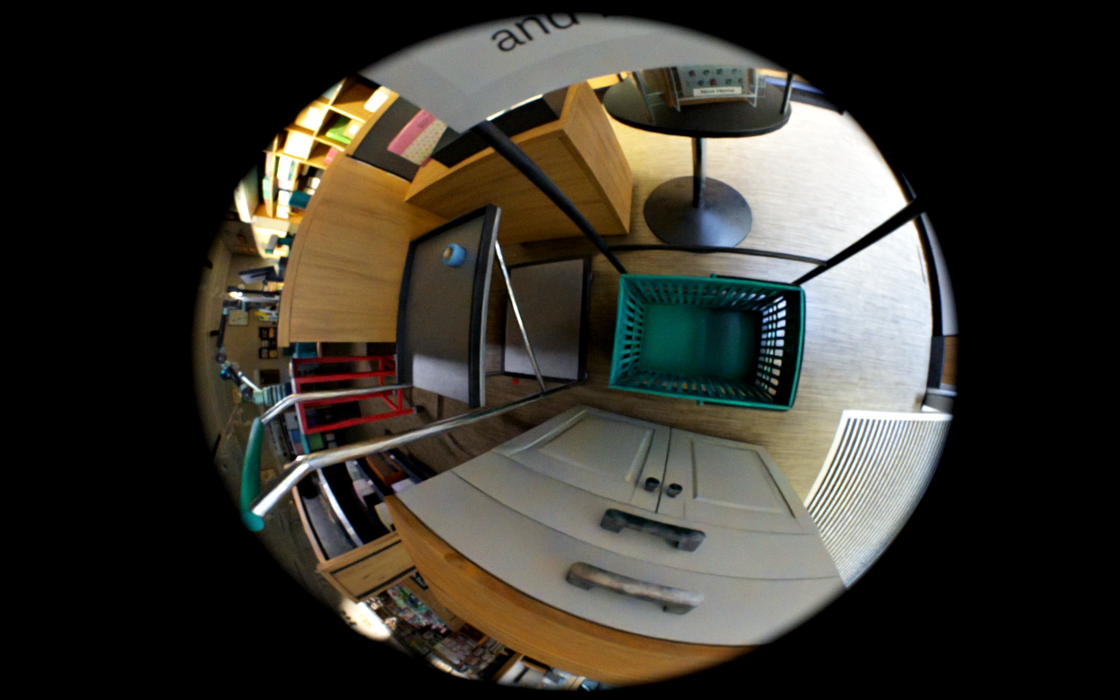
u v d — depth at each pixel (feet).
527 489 1.218
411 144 1.241
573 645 0.349
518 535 0.830
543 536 0.852
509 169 1.367
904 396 1.107
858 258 1.436
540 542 0.808
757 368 1.821
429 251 1.616
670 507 1.146
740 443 2.203
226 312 1.012
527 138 1.012
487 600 0.517
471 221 1.395
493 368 3.764
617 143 1.727
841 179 1.261
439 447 4.659
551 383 3.304
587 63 0.177
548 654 0.441
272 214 3.919
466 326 1.388
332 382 10.818
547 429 2.149
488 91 0.248
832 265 0.774
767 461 1.726
